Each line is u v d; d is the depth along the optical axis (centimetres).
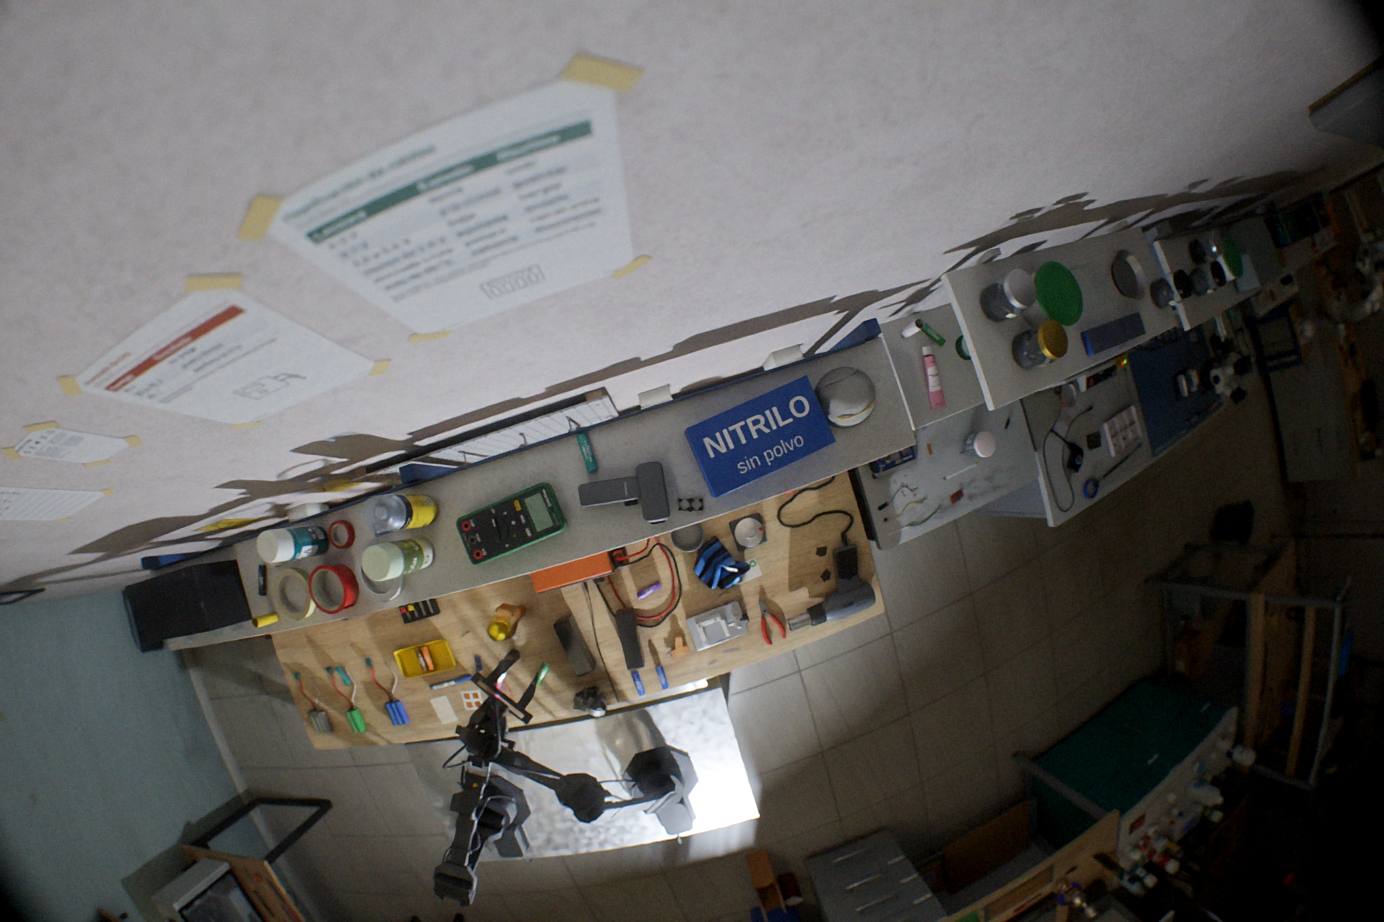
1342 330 132.6
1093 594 219.9
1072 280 70.2
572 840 130.8
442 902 197.5
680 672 131.7
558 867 203.3
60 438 30.2
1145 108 35.4
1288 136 41.9
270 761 205.9
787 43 24.8
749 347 107.7
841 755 211.8
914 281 92.1
